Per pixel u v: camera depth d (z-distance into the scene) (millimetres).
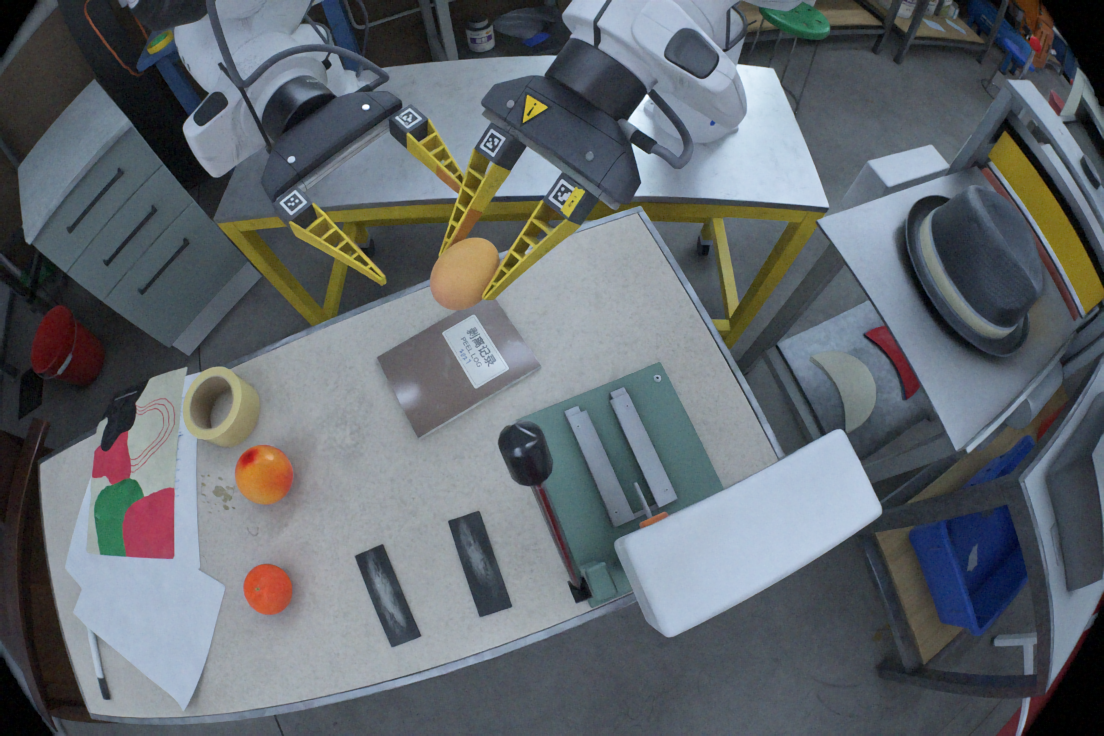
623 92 273
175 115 1567
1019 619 1002
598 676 1119
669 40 238
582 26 265
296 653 507
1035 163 512
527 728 1071
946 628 901
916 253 582
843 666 1066
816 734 994
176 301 1308
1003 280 464
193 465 603
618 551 282
